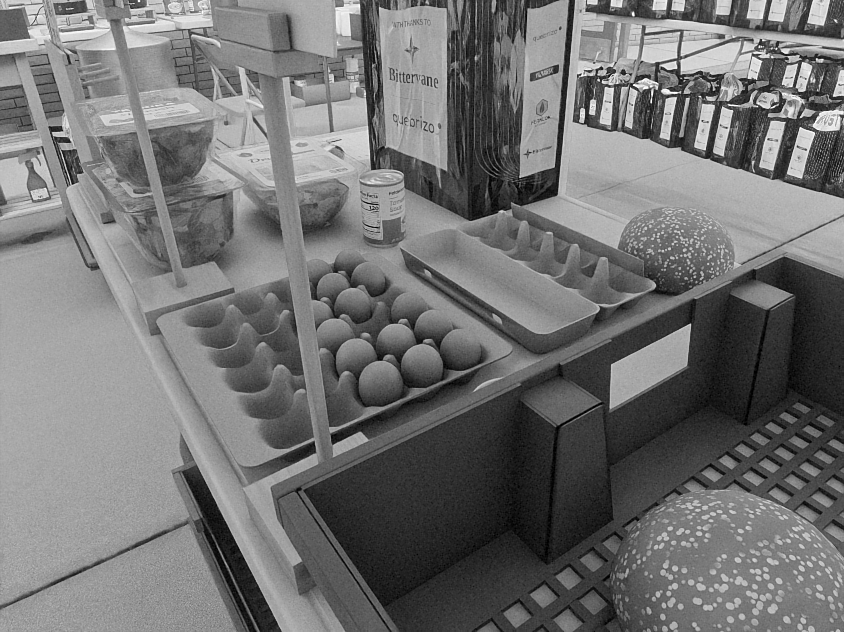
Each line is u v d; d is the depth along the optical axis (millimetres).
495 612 420
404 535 415
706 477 521
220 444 578
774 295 557
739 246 2617
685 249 763
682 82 4015
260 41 286
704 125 3592
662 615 352
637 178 3381
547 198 1105
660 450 550
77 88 944
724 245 771
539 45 951
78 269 2565
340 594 297
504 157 1007
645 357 681
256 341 676
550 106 1017
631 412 528
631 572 382
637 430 543
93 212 1099
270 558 467
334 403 592
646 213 828
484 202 1026
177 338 673
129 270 894
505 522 475
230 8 306
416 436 394
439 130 1014
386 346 627
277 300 731
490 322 740
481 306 738
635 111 4018
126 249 958
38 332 2143
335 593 300
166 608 1229
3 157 4002
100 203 1084
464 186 1005
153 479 1535
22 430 1700
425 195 1113
